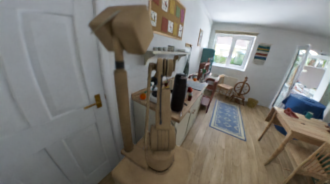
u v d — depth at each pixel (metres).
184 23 1.538
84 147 0.737
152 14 0.921
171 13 1.159
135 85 1.035
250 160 1.332
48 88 0.474
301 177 0.995
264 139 1.721
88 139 0.752
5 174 0.325
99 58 0.661
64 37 0.474
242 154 1.426
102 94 0.757
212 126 1.978
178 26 1.390
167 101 0.465
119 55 0.341
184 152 0.582
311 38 1.948
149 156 0.448
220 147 1.533
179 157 0.550
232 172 1.176
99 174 0.933
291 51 2.301
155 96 0.945
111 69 0.760
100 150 0.882
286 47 2.342
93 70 0.652
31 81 0.405
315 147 1.446
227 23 2.906
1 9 0.241
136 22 0.274
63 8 0.427
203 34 2.606
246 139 1.712
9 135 0.347
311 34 1.914
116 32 0.294
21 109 0.388
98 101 0.737
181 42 1.641
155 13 0.949
